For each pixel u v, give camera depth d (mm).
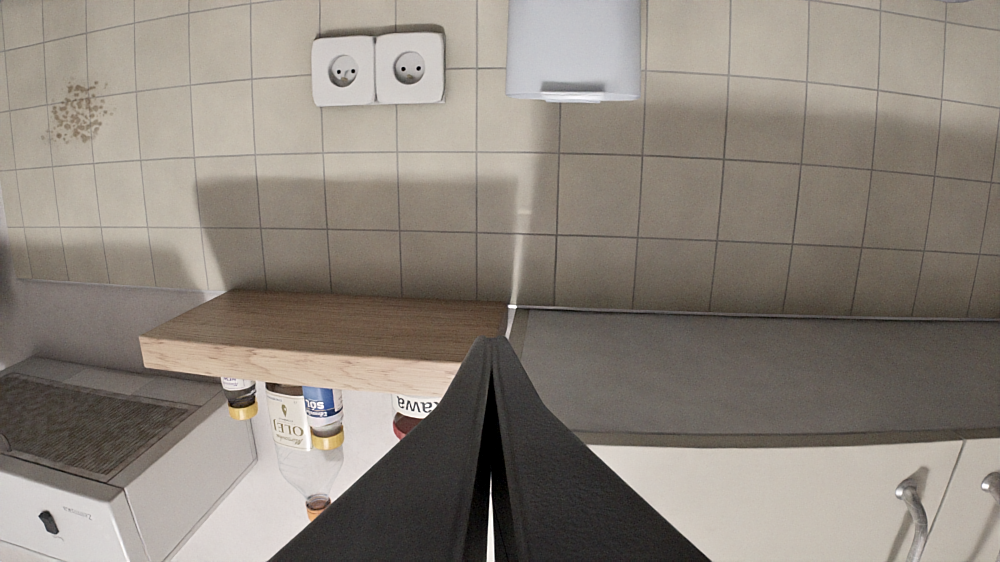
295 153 654
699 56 571
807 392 438
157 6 623
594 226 635
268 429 778
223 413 703
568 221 637
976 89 529
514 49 483
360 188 656
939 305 603
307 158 654
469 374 82
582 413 415
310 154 652
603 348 548
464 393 76
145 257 720
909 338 554
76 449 563
